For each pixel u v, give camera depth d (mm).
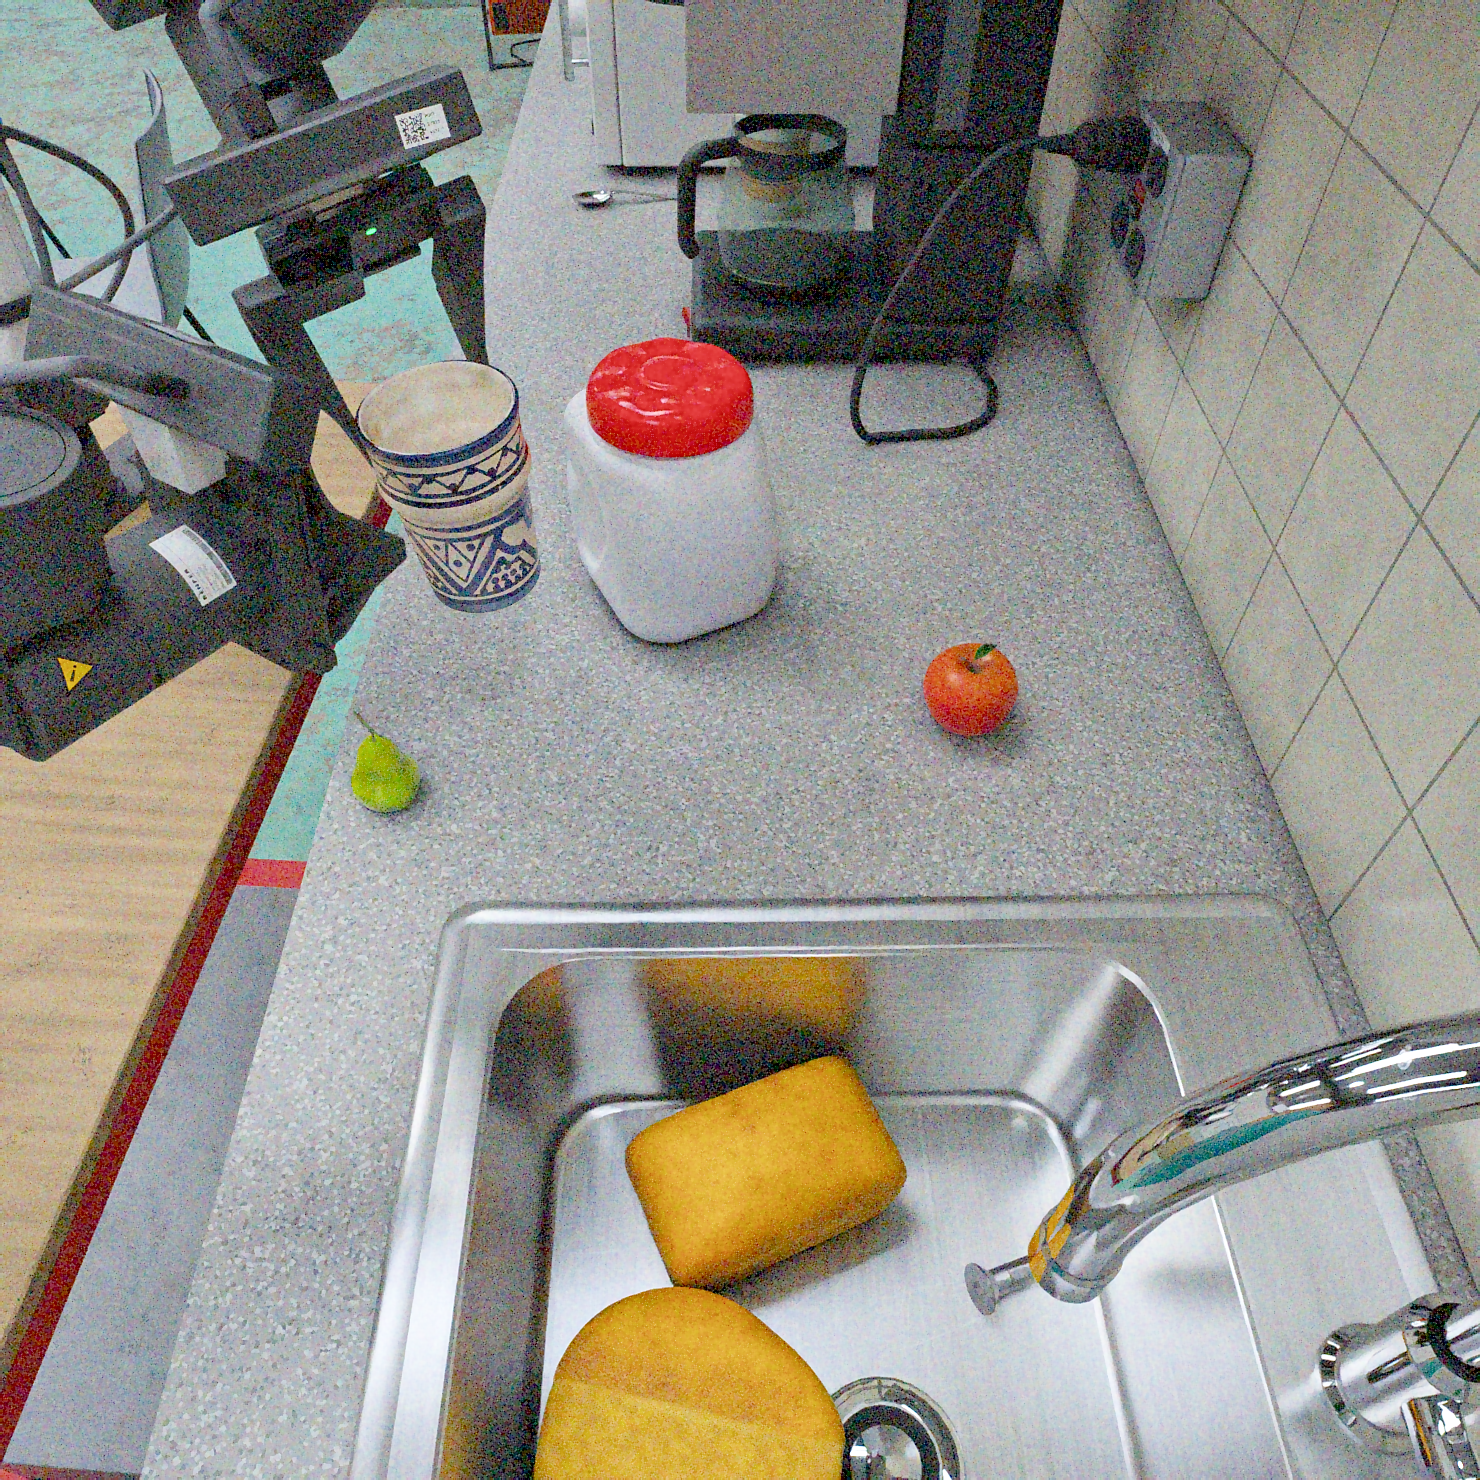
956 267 1003
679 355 745
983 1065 750
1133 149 800
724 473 733
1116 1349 669
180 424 397
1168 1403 601
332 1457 488
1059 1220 322
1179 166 754
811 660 815
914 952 658
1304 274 691
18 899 665
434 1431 494
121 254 749
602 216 1282
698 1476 554
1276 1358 516
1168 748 764
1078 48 1109
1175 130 779
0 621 365
